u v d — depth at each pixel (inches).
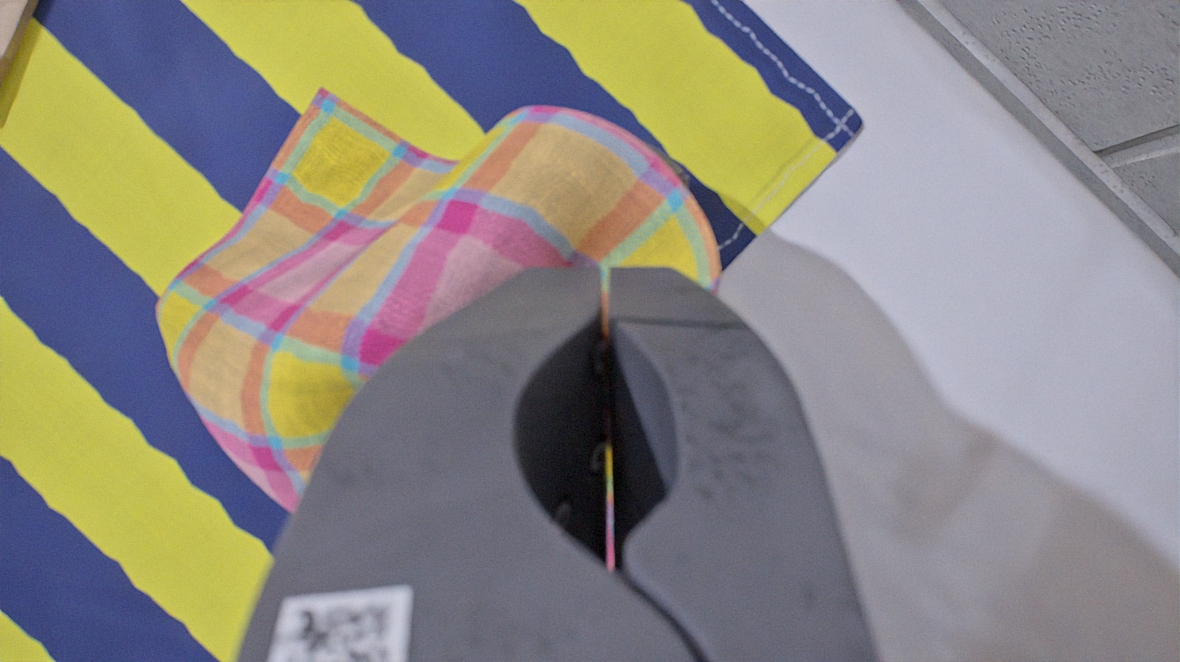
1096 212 9.42
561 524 5.45
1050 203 9.32
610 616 3.21
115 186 9.20
